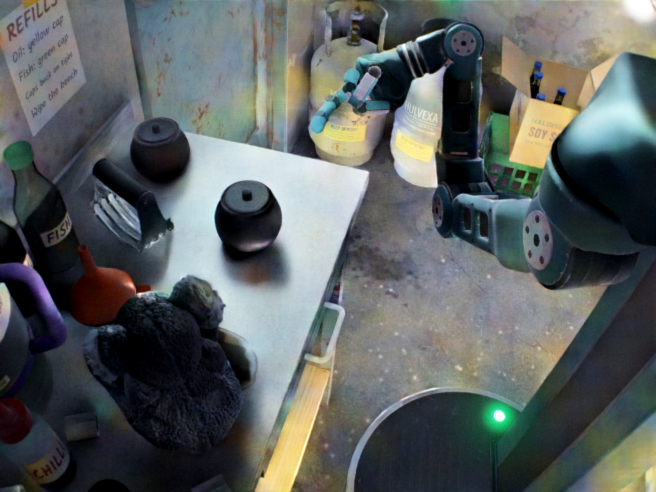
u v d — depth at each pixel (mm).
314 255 840
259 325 754
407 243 1988
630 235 436
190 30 1323
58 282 778
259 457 634
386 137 2383
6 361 546
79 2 785
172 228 834
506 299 1849
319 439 1499
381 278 1878
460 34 798
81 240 833
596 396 773
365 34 2021
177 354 541
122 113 982
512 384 1638
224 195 793
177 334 540
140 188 762
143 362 536
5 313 541
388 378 1635
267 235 796
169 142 873
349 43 1937
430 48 819
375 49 1963
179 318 547
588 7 1757
